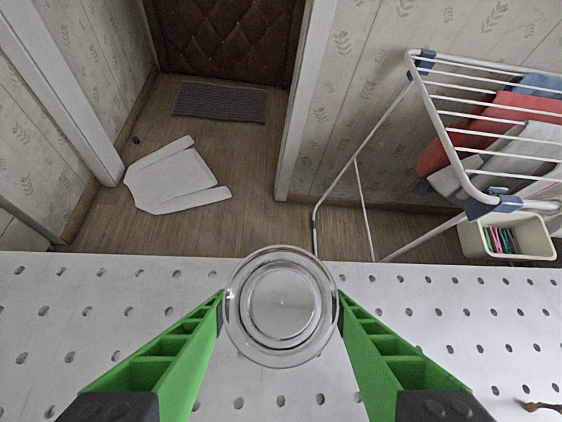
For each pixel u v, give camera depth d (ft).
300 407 1.048
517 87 2.561
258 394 1.049
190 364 0.307
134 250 4.014
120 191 4.510
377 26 2.476
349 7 2.346
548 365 1.294
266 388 1.064
